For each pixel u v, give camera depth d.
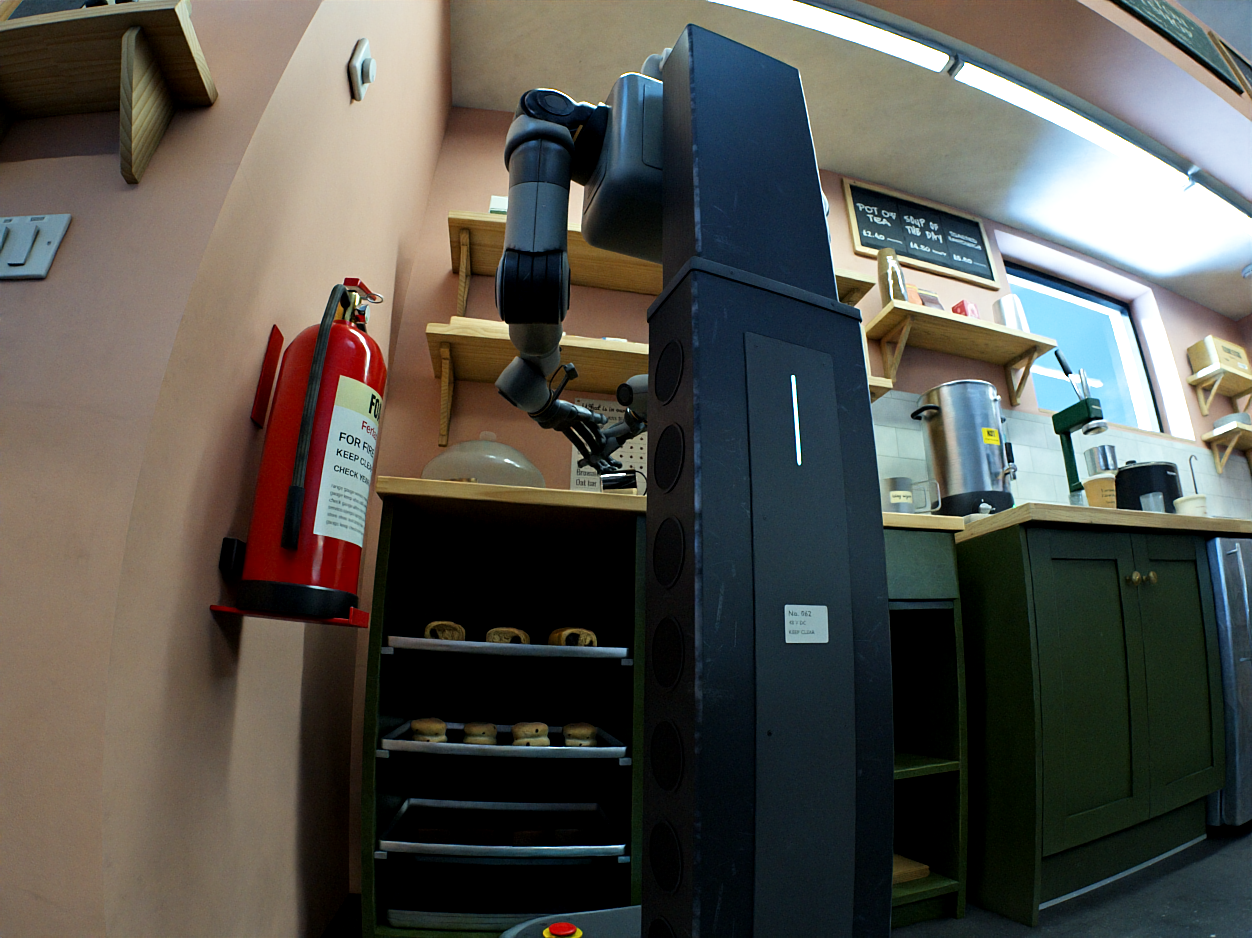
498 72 1.756
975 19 1.459
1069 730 1.111
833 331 0.625
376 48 0.967
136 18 0.451
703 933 0.408
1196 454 2.277
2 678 0.387
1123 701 1.165
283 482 0.661
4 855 0.340
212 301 0.581
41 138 0.530
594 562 1.544
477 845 1.006
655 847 0.485
